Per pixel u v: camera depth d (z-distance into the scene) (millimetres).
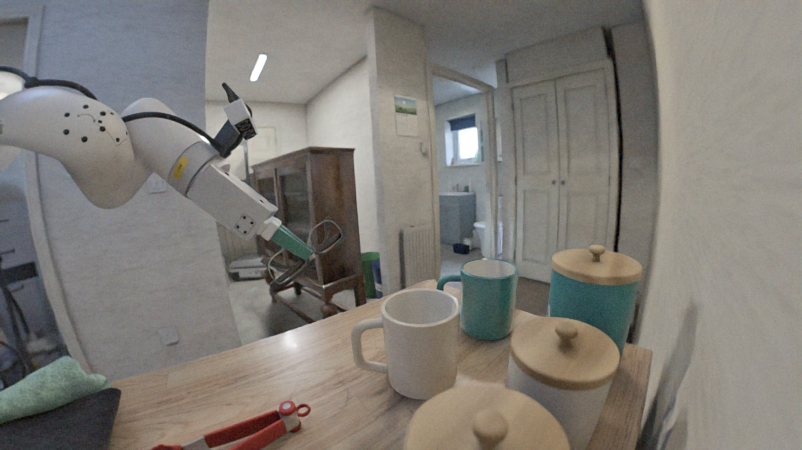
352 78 2628
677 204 376
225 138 291
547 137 2209
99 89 751
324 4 1499
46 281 653
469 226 4015
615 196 1784
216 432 165
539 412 116
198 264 1105
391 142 1777
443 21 1802
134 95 853
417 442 109
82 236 767
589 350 157
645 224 1691
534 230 2444
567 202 2140
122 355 867
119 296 872
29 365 651
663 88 643
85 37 665
